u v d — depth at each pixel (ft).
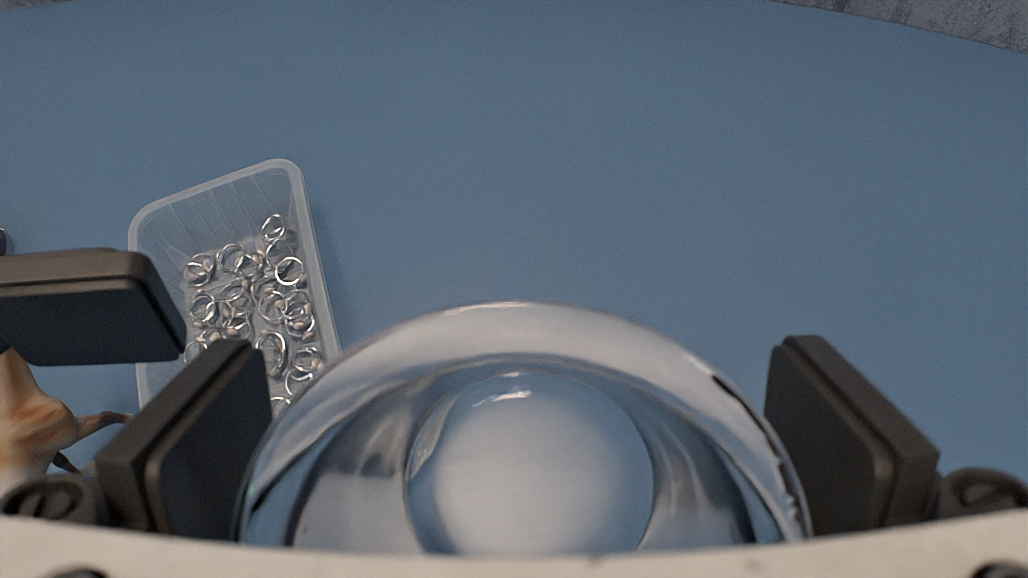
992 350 1.372
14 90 1.948
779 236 1.534
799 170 1.614
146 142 1.771
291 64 1.860
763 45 1.808
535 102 1.741
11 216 1.696
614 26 1.856
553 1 1.914
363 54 1.856
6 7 2.179
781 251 1.517
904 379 1.361
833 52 1.793
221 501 0.274
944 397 1.334
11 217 1.694
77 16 2.092
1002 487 0.204
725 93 1.731
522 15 1.892
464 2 1.931
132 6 2.074
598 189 1.613
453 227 1.586
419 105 1.757
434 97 1.766
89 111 1.854
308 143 1.723
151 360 0.441
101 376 1.458
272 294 1.495
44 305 0.365
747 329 1.437
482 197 1.618
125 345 0.419
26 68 1.994
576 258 1.534
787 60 1.781
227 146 1.739
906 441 0.221
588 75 1.775
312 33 1.913
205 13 2.006
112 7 2.087
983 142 1.638
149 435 0.231
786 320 1.441
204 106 1.813
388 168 1.671
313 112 1.770
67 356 0.421
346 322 1.492
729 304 1.466
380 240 1.580
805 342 0.318
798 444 0.295
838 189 1.585
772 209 1.567
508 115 1.726
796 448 0.297
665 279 1.500
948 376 1.355
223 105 1.808
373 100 1.775
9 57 2.037
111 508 0.219
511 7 1.910
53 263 0.362
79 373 1.463
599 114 1.714
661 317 1.461
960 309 1.424
